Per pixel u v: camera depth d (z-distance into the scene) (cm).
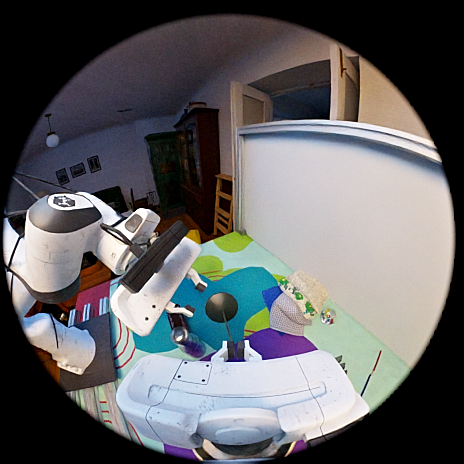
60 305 54.6
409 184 17.4
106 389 19.7
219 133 159.0
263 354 37.4
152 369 8.5
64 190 205.7
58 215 9.3
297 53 42.8
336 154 32.6
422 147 10.2
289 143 44.9
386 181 22.9
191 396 6.6
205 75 108.9
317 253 52.5
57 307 83.5
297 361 9.5
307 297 46.7
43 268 8.6
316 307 44.2
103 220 17.4
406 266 22.2
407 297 21.8
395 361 20.4
